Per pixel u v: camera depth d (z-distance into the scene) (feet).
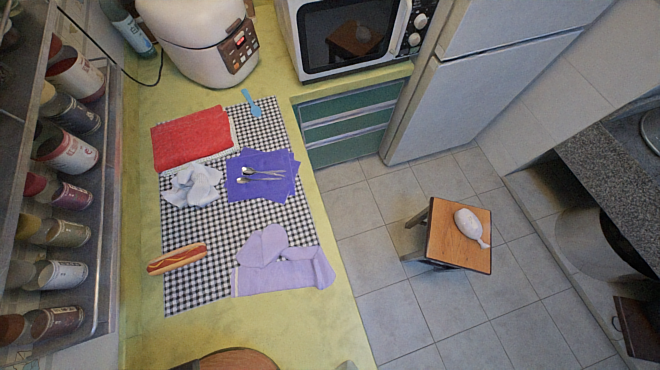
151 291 1.916
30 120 1.164
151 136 2.435
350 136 4.110
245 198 2.194
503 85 3.411
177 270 1.977
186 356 1.750
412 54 2.769
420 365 3.770
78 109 1.553
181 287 1.927
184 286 1.930
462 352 3.843
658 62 2.620
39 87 1.258
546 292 4.204
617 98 3.003
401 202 4.833
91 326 1.240
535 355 3.840
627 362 3.782
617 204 3.307
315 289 1.932
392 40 2.501
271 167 2.327
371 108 3.543
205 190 2.161
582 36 3.152
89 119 1.623
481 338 3.922
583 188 4.849
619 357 3.846
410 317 4.028
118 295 1.761
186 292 1.913
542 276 4.307
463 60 2.636
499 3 2.104
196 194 2.096
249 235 2.094
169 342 1.783
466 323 4.002
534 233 4.611
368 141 4.455
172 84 2.775
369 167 5.141
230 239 2.080
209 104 2.666
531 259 4.420
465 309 4.084
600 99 3.158
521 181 4.898
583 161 3.539
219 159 2.390
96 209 1.485
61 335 1.157
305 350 1.769
